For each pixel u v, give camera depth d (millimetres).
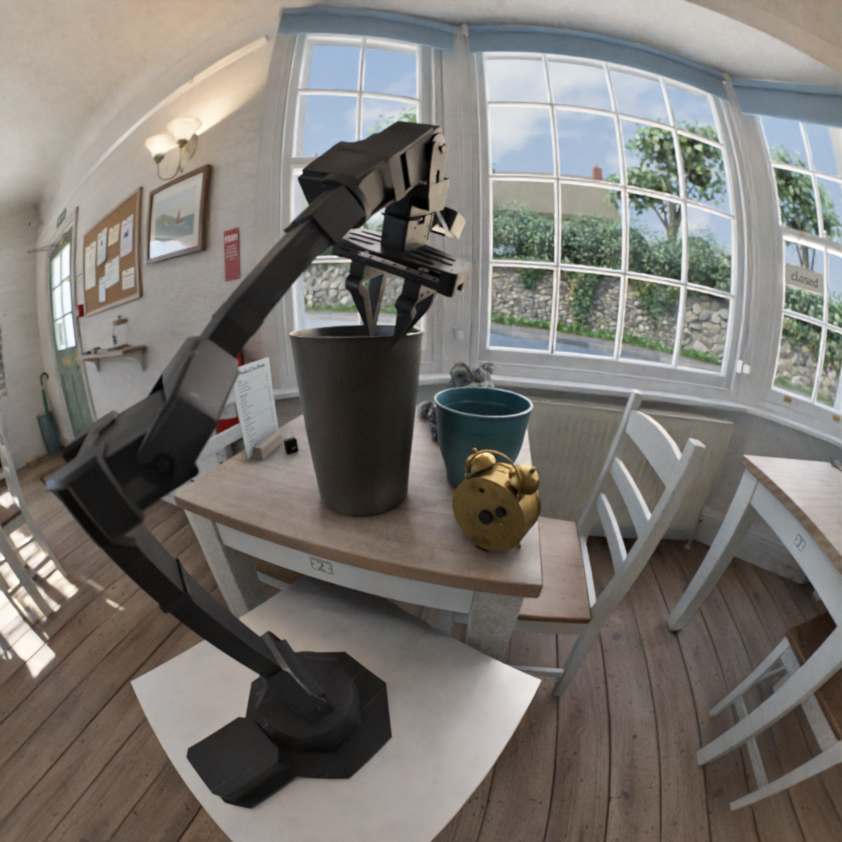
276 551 531
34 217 1331
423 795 217
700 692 573
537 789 455
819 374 692
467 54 841
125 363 1405
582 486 1299
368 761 262
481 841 321
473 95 935
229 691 328
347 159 189
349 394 415
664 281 1054
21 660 369
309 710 237
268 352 1112
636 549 521
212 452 899
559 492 1339
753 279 847
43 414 2029
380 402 427
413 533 484
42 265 1538
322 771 236
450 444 552
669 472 491
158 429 118
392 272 298
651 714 580
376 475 486
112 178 1017
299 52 725
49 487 90
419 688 372
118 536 112
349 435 445
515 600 415
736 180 728
